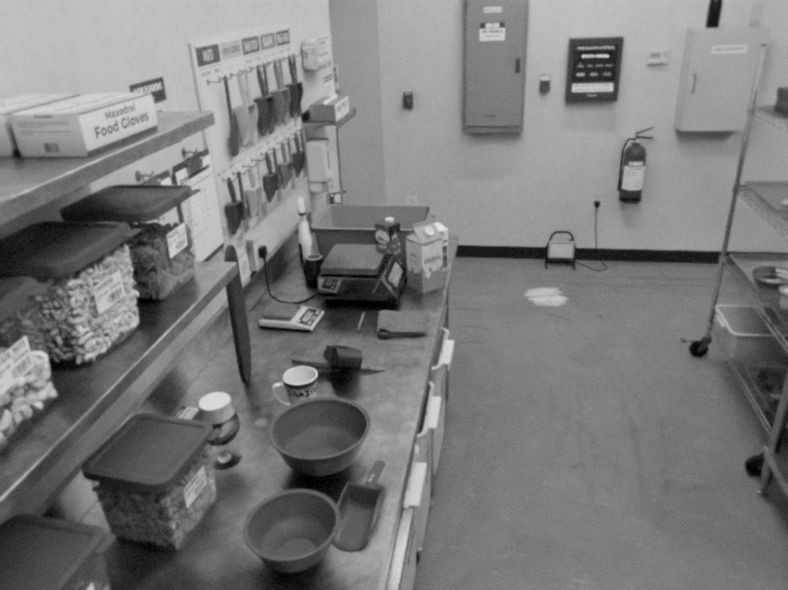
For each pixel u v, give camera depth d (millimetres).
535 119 4529
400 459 1542
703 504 2591
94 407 983
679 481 2715
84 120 973
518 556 2392
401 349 2013
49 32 1283
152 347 1142
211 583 1237
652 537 2449
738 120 4149
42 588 1008
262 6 2370
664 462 2825
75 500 1382
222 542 1329
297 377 1740
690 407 3178
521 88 4350
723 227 4631
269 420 1702
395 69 4542
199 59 1881
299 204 2556
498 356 3685
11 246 1078
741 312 3335
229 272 1451
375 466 1459
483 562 2374
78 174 927
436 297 2340
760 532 2450
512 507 2617
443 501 2663
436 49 4440
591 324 3985
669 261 4799
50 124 974
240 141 2191
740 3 4030
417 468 1937
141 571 1270
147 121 1137
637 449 2910
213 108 1982
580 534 2476
